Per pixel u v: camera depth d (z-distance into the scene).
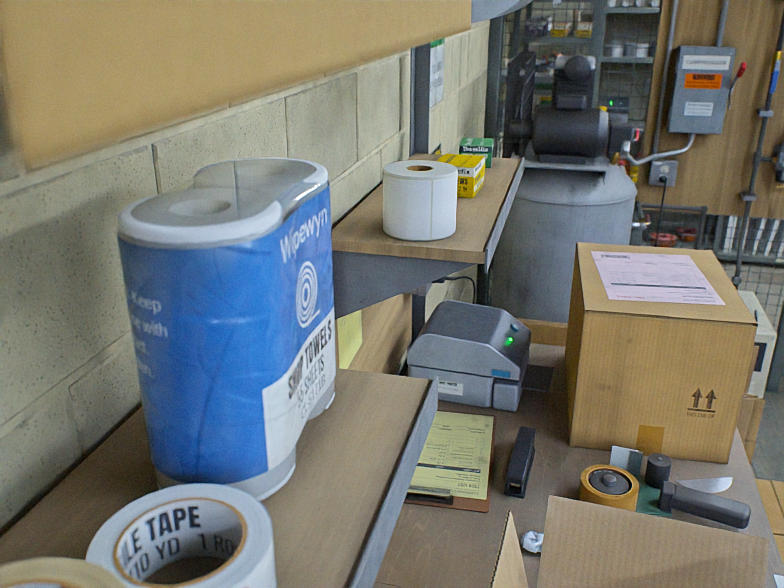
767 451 2.976
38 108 0.144
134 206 0.514
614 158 2.627
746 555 0.790
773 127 2.979
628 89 5.166
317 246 0.602
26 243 0.561
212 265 0.471
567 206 2.509
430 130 2.082
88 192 0.627
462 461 1.413
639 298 1.398
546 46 5.194
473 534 1.228
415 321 1.930
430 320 1.640
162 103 0.186
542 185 2.553
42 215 0.575
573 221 2.526
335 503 0.558
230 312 0.488
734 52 2.814
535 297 2.673
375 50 0.371
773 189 3.068
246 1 0.227
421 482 1.352
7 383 0.556
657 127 3.058
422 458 1.421
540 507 1.293
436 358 1.576
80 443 0.654
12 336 0.556
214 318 0.485
